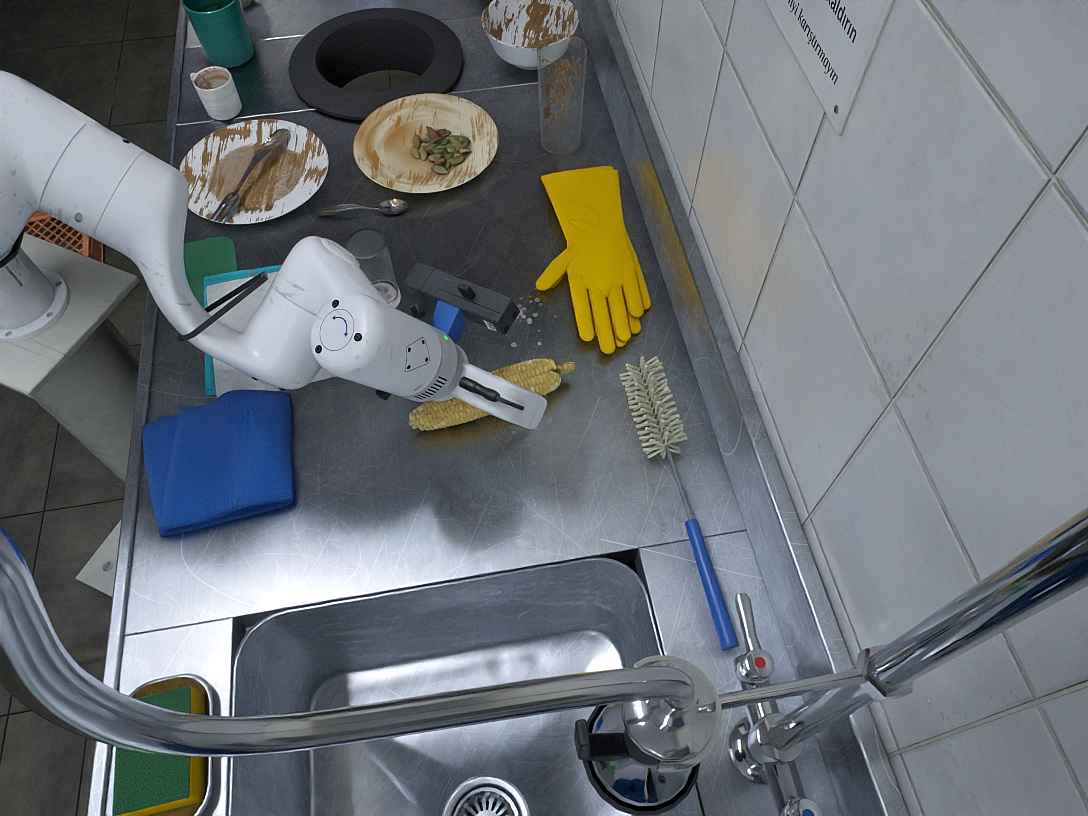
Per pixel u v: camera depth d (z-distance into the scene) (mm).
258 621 813
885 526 575
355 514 846
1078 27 342
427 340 714
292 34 1290
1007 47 384
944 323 467
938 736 550
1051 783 436
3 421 1937
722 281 848
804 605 701
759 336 765
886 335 534
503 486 862
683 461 876
